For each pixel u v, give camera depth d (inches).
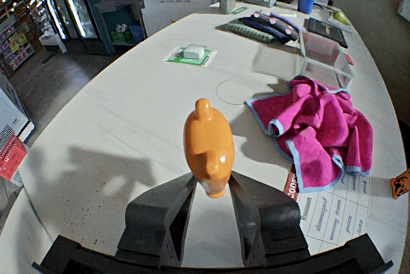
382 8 25.63
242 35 16.75
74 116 11.27
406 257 6.08
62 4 60.13
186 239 6.71
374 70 14.17
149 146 9.43
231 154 2.65
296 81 10.54
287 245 2.19
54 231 6.47
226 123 2.84
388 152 8.08
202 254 6.32
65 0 58.26
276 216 2.54
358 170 6.67
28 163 8.99
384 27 30.20
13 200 7.28
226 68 13.10
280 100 10.70
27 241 5.71
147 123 10.35
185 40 16.42
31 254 5.28
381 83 12.69
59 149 9.60
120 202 7.68
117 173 8.56
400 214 5.52
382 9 25.91
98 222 7.04
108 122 10.62
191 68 13.29
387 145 8.41
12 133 46.22
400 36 27.00
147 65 14.07
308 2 22.01
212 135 2.62
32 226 6.37
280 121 8.11
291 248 2.12
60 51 111.26
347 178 7.55
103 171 8.64
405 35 24.88
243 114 10.38
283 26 14.77
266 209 2.63
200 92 11.61
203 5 39.98
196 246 6.53
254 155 8.83
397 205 5.92
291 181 7.86
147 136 9.81
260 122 9.87
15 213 6.61
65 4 61.24
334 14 23.80
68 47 104.70
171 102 11.22
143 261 2.06
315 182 7.44
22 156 42.92
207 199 7.71
